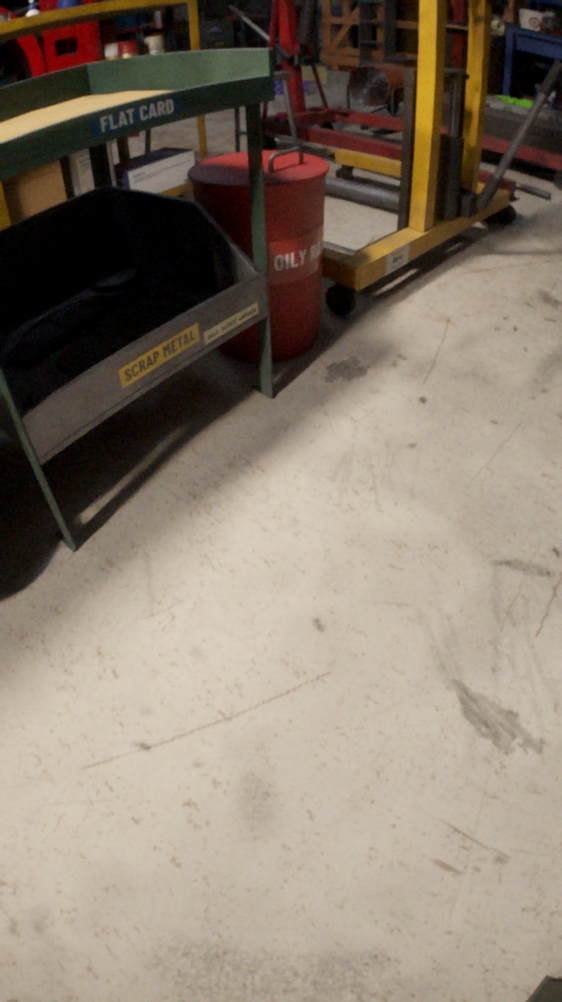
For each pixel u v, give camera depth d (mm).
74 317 1012
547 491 983
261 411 1146
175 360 895
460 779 654
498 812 616
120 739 707
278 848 606
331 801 647
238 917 542
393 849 597
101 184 1076
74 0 1174
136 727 720
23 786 650
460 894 545
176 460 1060
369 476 1019
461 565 885
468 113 1316
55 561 910
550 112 2476
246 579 882
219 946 513
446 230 1476
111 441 1102
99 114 525
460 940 500
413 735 703
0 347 966
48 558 914
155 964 491
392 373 1223
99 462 1064
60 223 1043
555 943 472
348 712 731
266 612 842
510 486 994
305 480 1017
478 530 930
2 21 983
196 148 2711
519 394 1173
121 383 828
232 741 707
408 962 487
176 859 594
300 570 891
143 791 657
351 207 1941
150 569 898
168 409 1160
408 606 840
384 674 767
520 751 671
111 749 696
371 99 3094
